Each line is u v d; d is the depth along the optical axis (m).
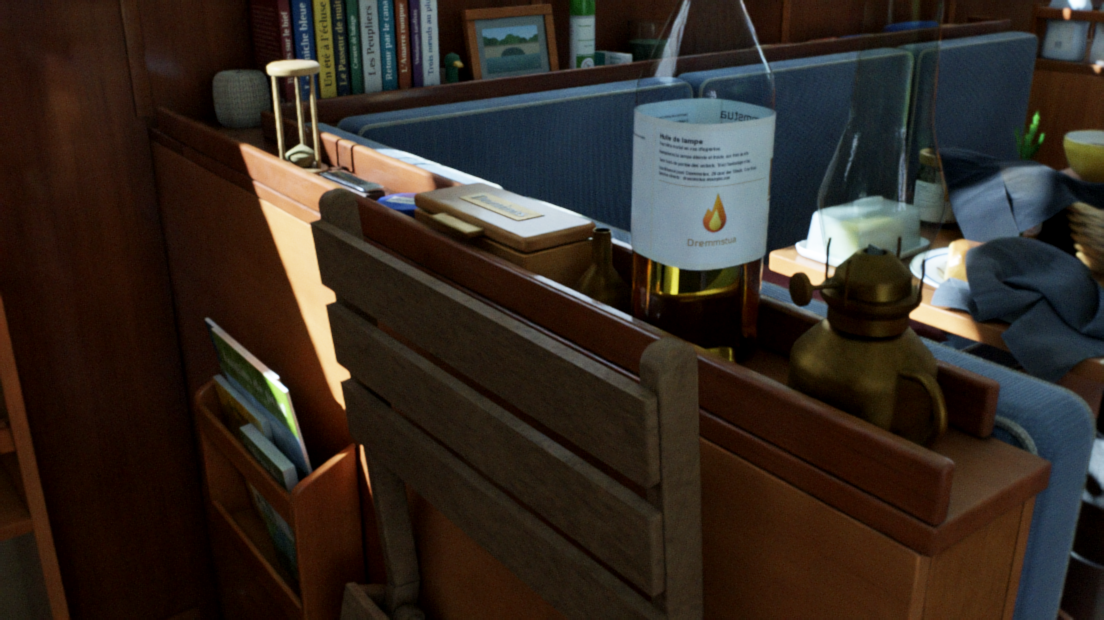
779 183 1.944
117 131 1.417
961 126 2.253
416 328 0.742
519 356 0.631
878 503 0.526
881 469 0.519
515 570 0.735
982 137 2.318
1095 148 1.592
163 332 1.540
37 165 1.369
